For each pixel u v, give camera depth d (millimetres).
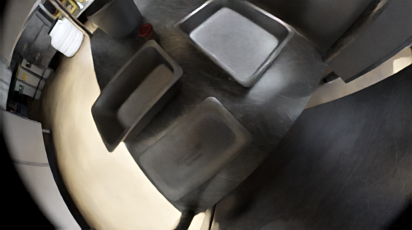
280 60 410
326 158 159
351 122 162
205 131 336
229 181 280
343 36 277
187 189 268
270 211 147
